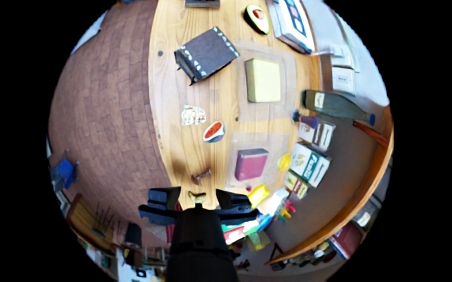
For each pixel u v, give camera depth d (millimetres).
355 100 141
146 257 1503
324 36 134
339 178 235
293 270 291
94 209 908
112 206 1072
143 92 803
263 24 147
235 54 110
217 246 61
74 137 508
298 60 243
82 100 462
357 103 136
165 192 124
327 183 291
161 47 142
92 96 535
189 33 145
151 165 1104
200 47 102
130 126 869
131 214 1264
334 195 245
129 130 878
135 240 1026
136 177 1085
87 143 659
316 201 336
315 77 270
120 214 1184
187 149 248
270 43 199
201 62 112
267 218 597
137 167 1050
